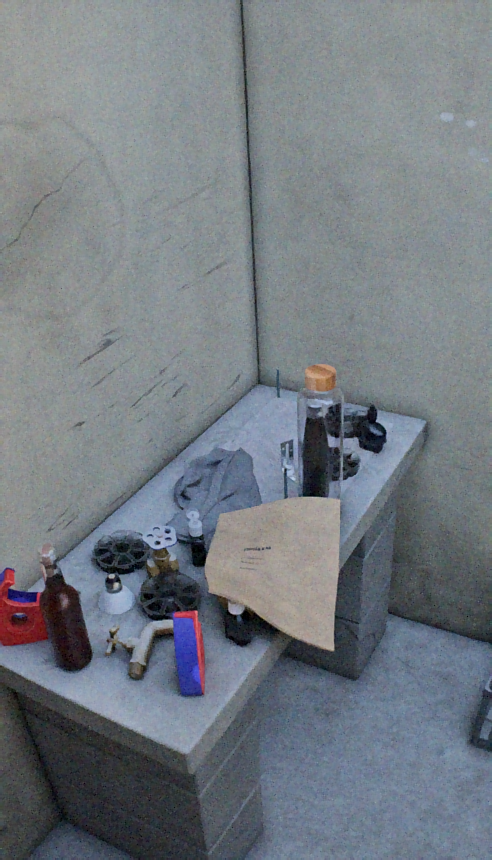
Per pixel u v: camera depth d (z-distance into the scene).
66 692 1.127
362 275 1.673
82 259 1.281
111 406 1.447
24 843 1.463
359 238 1.634
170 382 1.605
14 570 1.179
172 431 1.653
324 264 1.706
